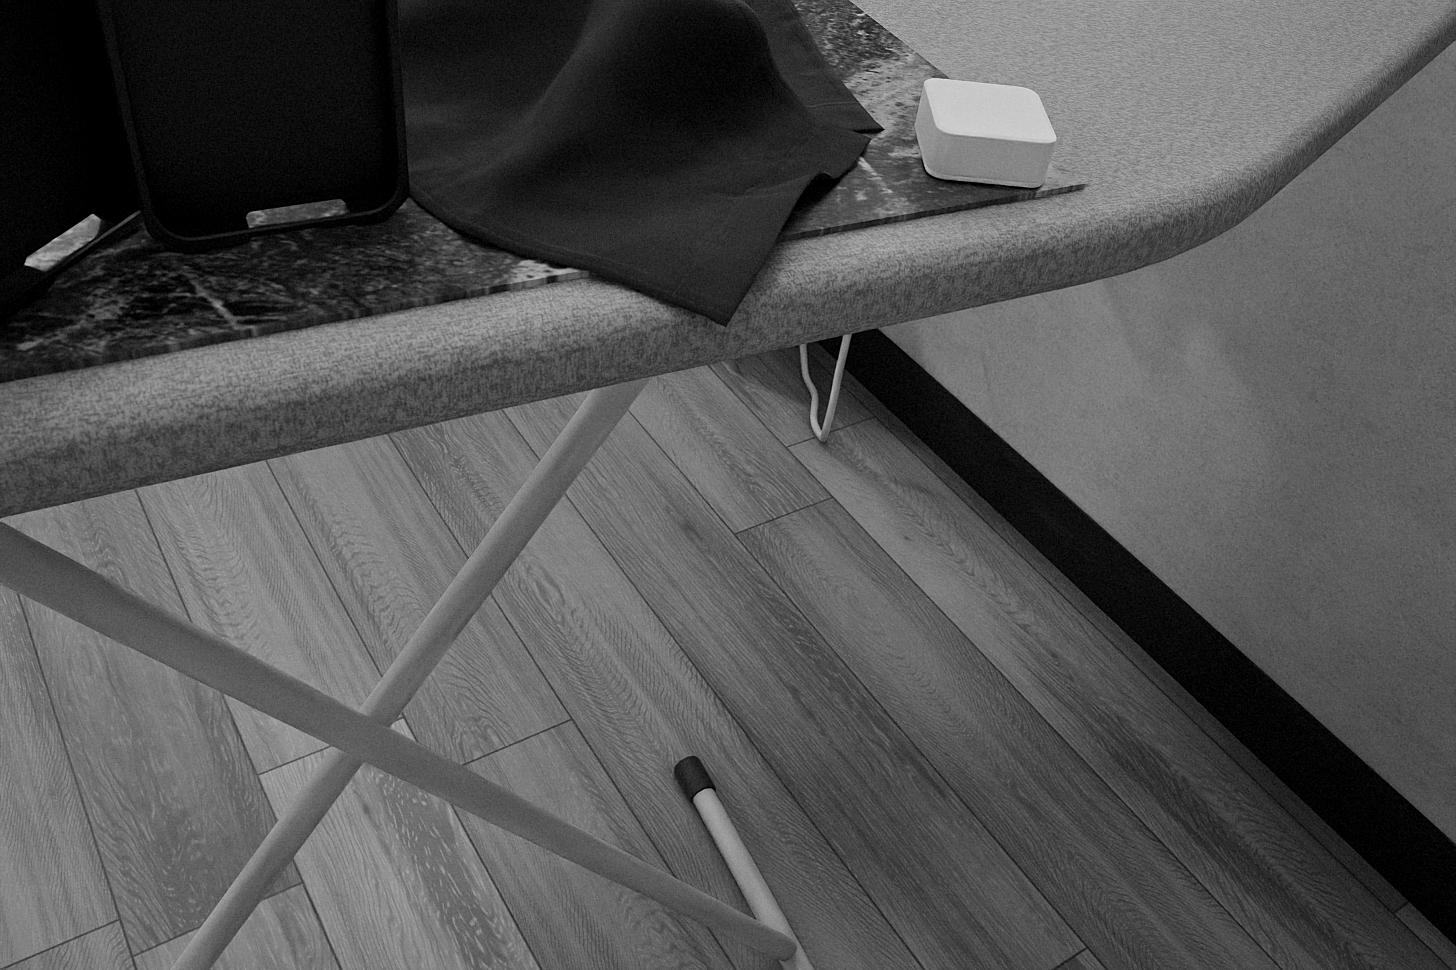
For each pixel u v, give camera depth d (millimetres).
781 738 1348
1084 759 1370
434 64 447
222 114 352
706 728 1347
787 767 1321
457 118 430
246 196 370
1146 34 574
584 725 1334
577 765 1296
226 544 1468
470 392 359
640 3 412
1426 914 1264
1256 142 501
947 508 1647
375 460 1600
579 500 1585
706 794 1257
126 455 321
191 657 580
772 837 1258
